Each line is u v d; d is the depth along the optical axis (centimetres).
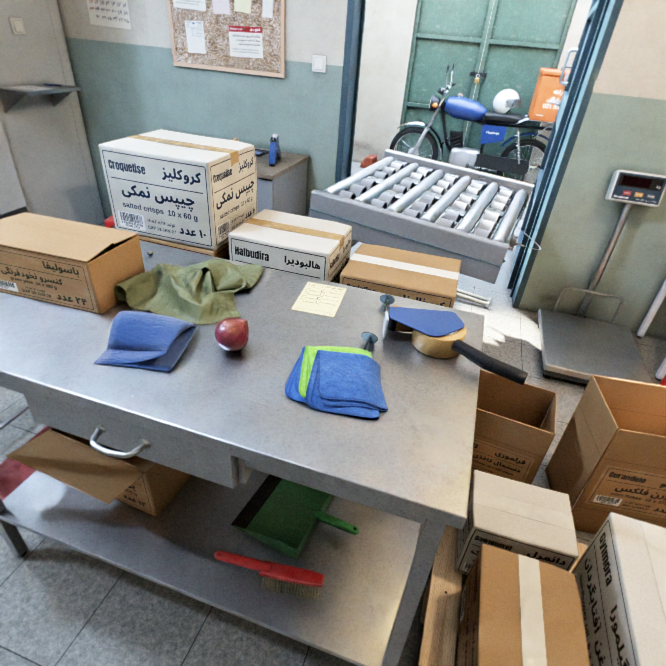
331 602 112.7
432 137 509.3
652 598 95.4
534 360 244.8
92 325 96.1
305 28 247.8
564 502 126.6
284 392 82.8
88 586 132.4
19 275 99.6
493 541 119.2
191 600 131.2
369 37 517.1
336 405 79.1
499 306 292.6
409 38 505.6
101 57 292.7
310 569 119.2
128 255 104.4
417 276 129.6
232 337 87.8
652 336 274.6
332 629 107.7
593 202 247.6
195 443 74.8
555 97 437.8
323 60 252.4
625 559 102.4
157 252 128.0
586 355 233.7
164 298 106.1
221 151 132.8
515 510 123.2
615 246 255.4
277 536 125.8
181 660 118.8
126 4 270.6
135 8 270.4
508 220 205.0
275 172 243.9
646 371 225.6
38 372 82.5
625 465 139.8
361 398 79.5
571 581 107.0
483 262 186.8
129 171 130.7
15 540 133.6
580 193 247.3
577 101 236.5
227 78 274.6
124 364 85.6
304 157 277.0
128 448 83.6
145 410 76.5
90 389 79.8
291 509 133.1
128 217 139.4
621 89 219.0
